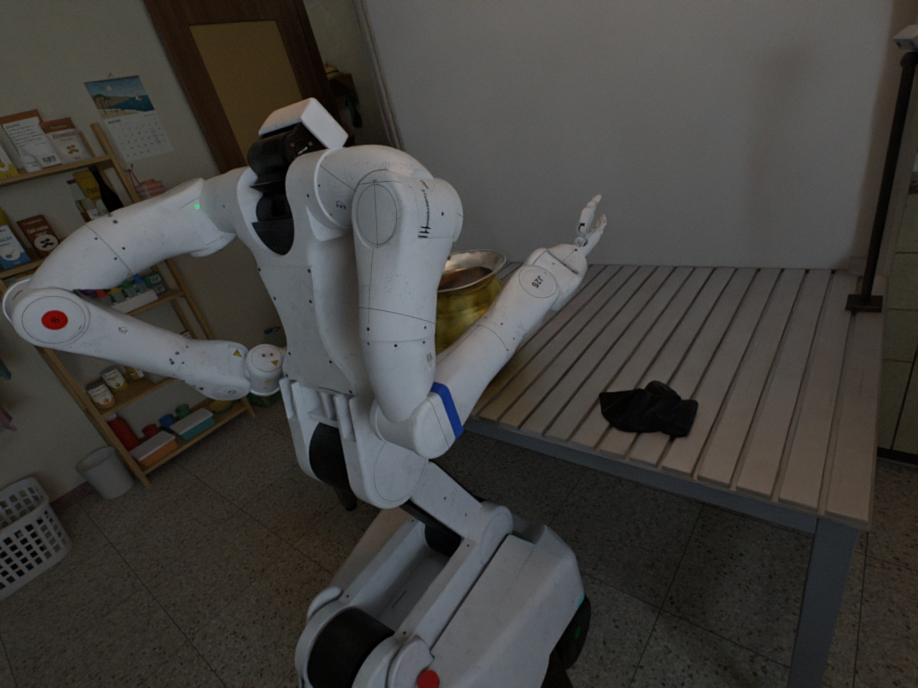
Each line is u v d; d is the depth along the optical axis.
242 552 1.800
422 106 1.689
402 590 1.109
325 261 0.674
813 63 1.039
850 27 0.979
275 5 2.593
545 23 1.315
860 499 0.650
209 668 1.422
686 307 1.210
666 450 0.823
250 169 0.712
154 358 0.807
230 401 2.597
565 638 1.065
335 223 0.623
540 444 0.954
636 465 0.814
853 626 1.140
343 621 0.935
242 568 1.732
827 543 0.684
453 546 1.089
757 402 0.857
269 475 2.177
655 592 1.317
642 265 1.591
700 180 1.285
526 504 1.690
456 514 1.029
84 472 2.191
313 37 2.832
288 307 0.738
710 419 0.847
